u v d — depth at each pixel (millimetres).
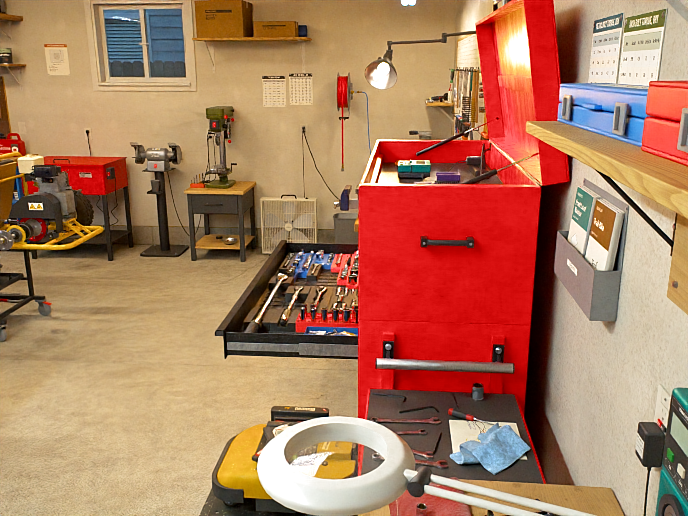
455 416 1743
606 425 1405
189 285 5529
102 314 4889
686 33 1051
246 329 2063
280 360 4103
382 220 1799
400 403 1820
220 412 3489
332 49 6132
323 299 2373
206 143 6471
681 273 997
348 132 6319
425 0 5950
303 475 754
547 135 988
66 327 4649
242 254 6167
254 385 3783
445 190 1762
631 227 1275
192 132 6455
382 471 759
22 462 3067
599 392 1457
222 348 4284
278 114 6334
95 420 3422
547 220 2009
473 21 4389
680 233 1003
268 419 3417
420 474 761
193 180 6582
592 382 1511
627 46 1316
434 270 1823
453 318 1855
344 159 6391
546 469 1962
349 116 6279
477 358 1880
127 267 6038
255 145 6433
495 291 1823
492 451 1547
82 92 6450
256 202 6583
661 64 1148
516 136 2489
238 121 6386
